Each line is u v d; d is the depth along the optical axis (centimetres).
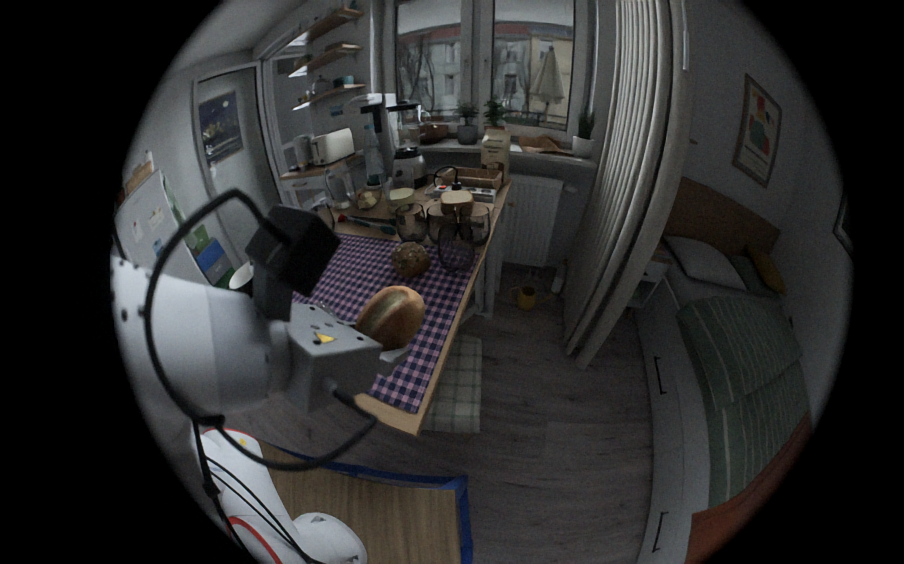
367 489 22.3
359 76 96.4
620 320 128.5
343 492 20.5
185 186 61.4
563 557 29.8
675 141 36.7
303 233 10.1
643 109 45.0
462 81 101.9
